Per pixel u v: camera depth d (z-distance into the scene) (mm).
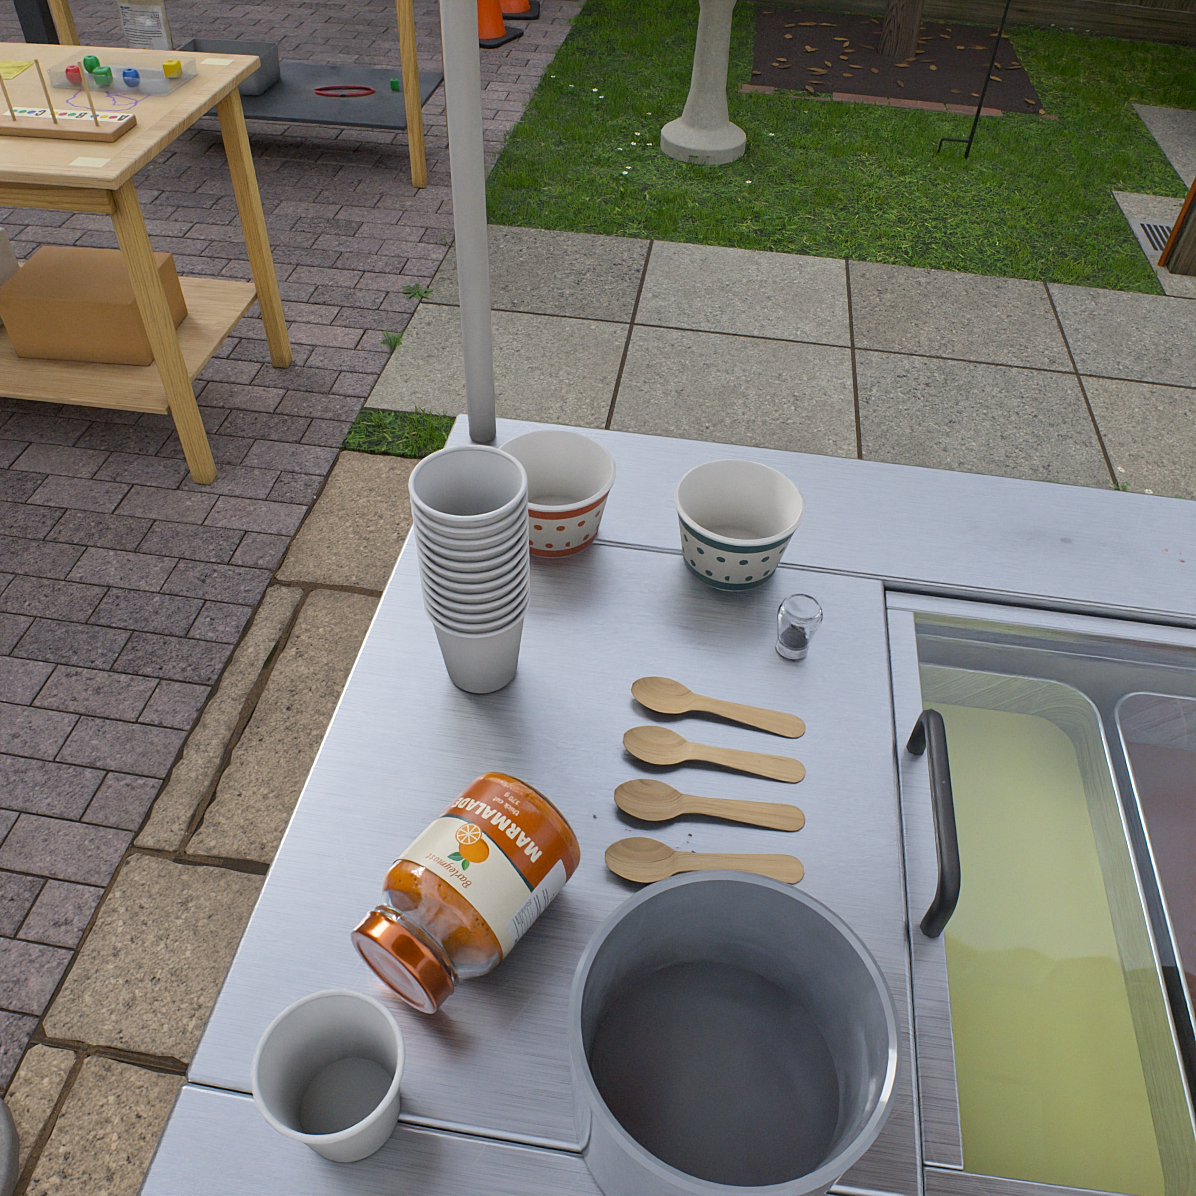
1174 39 4642
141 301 1833
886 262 2951
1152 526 756
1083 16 4639
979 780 705
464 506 572
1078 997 596
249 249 2242
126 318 2019
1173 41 4649
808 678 640
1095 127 3821
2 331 2186
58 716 1705
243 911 1470
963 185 3370
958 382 2508
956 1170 450
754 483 712
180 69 1918
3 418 2292
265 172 3273
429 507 513
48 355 2102
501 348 2547
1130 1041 577
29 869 1501
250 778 1633
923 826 577
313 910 519
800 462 797
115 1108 1270
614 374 2479
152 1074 1302
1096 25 4656
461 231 677
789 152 3510
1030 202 3296
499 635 580
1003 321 2730
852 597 693
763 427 2345
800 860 549
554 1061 470
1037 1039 577
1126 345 2668
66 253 2135
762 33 4468
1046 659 741
